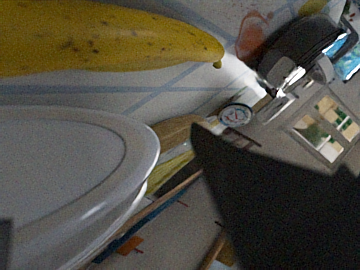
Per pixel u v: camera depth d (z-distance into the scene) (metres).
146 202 0.736
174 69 0.135
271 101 1.414
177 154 0.331
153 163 0.093
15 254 0.053
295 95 1.861
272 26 0.198
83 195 0.069
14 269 0.054
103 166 0.078
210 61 0.122
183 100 0.184
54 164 0.069
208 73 0.178
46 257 0.062
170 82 0.144
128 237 0.708
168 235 1.058
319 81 0.371
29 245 0.056
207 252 1.144
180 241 1.080
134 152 0.089
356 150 2.157
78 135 0.079
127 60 0.072
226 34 0.148
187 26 0.096
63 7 0.055
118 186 0.077
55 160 0.070
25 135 0.069
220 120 0.287
